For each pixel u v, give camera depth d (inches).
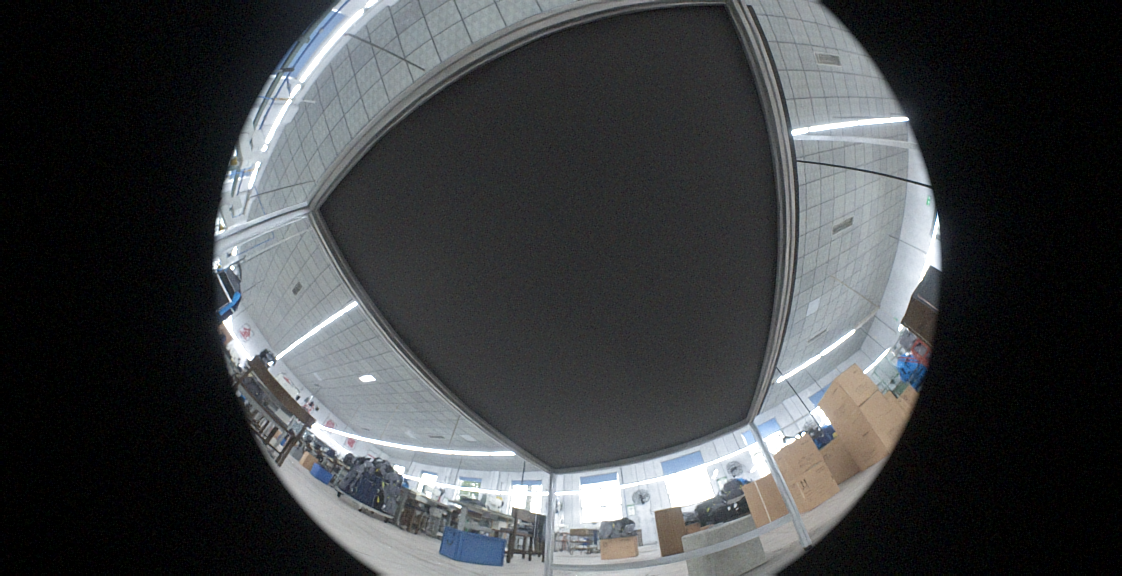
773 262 20.47
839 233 146.04
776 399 275.06
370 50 80.54
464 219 18.36
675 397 30.26
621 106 14.64
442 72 11.91
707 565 17.10
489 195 17.55
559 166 16.71
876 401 35.17
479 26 86.83
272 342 233.54
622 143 15.93
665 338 24.54
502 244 19.45
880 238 145.50
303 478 39.64
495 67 12.95
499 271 20.59
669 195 17.70
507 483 343.40
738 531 20.79
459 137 15.31
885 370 175.99
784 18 67.84
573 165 16.70
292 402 46.63
